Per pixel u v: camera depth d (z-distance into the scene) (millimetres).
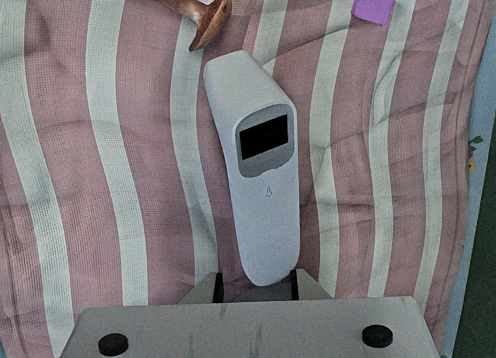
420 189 462
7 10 298
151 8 328
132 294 391
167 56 342
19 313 362
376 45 397
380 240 465
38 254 353
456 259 510
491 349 751
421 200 467
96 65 327
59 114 328
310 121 398
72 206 351
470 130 462
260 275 400
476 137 468
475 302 761
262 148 340
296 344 131
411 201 463
